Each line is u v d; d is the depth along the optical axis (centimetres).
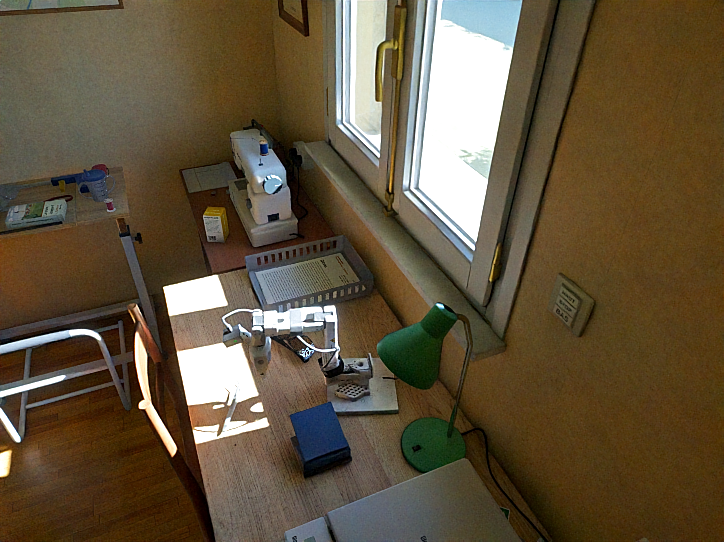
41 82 193.2
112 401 221.1
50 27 184.8
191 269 265.5
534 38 78.4
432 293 119.2
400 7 109.7
